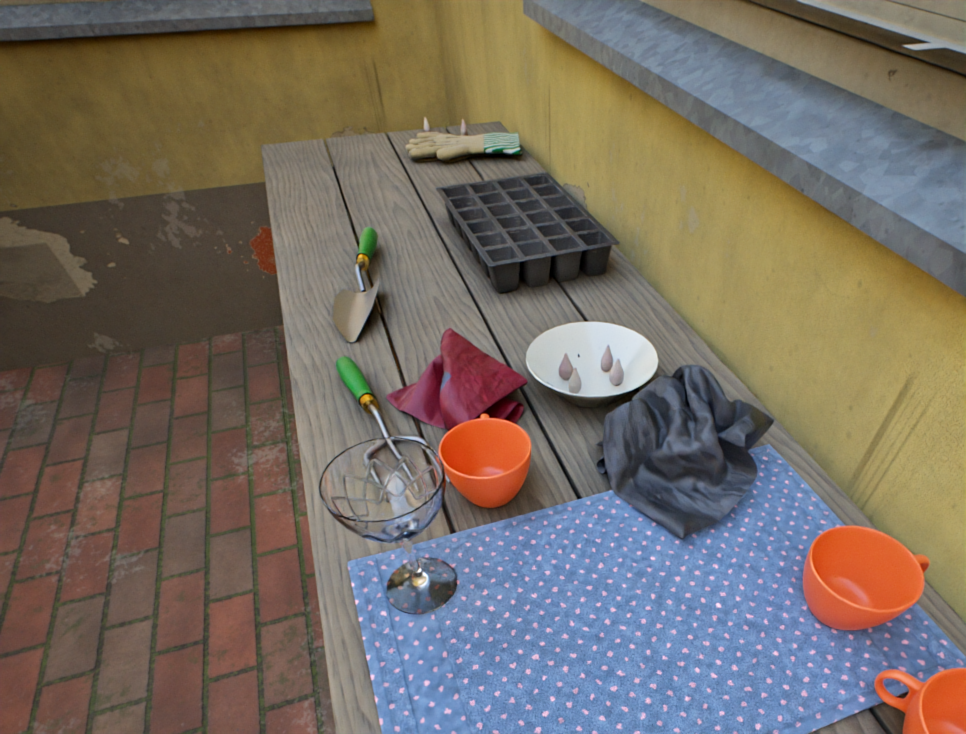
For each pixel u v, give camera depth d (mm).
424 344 778
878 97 537
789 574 540
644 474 609
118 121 1720
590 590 526
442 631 497
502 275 840
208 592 1523
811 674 476
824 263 593
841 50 560
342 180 1130
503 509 592
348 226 1002
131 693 1344
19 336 2049
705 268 795
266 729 1295
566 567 542
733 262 733
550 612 510
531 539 562
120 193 1848
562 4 947
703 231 775
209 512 1699
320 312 825
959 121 476
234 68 1720
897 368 545
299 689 1356
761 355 733
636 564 545
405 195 1088
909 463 563
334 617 509
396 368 743
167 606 1494
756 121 595
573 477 623
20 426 1926
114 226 1906
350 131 1931
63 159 1742
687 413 588
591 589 526
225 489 1758
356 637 497
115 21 1551
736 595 524
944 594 568
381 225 1006
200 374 2121
